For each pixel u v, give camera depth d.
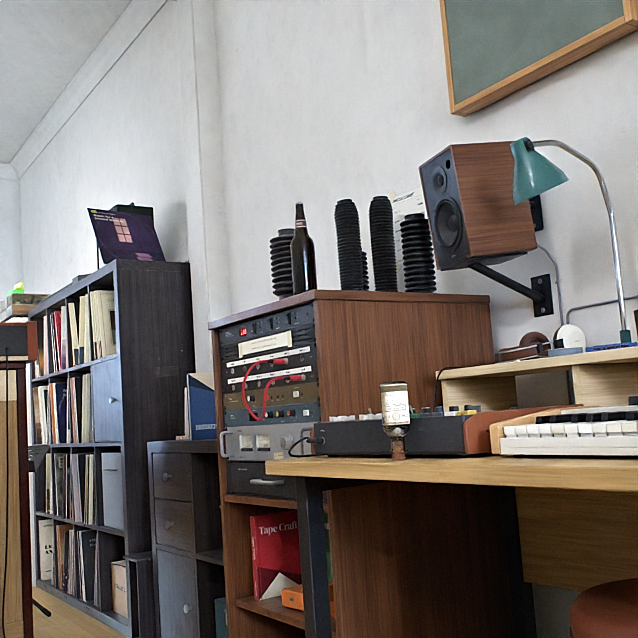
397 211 2.408
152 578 2.998
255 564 2.086
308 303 1.807
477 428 1.246
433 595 1.820
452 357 1.952
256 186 3.145
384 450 1.396
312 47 2.809
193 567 2.666
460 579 1.871
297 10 2.894
